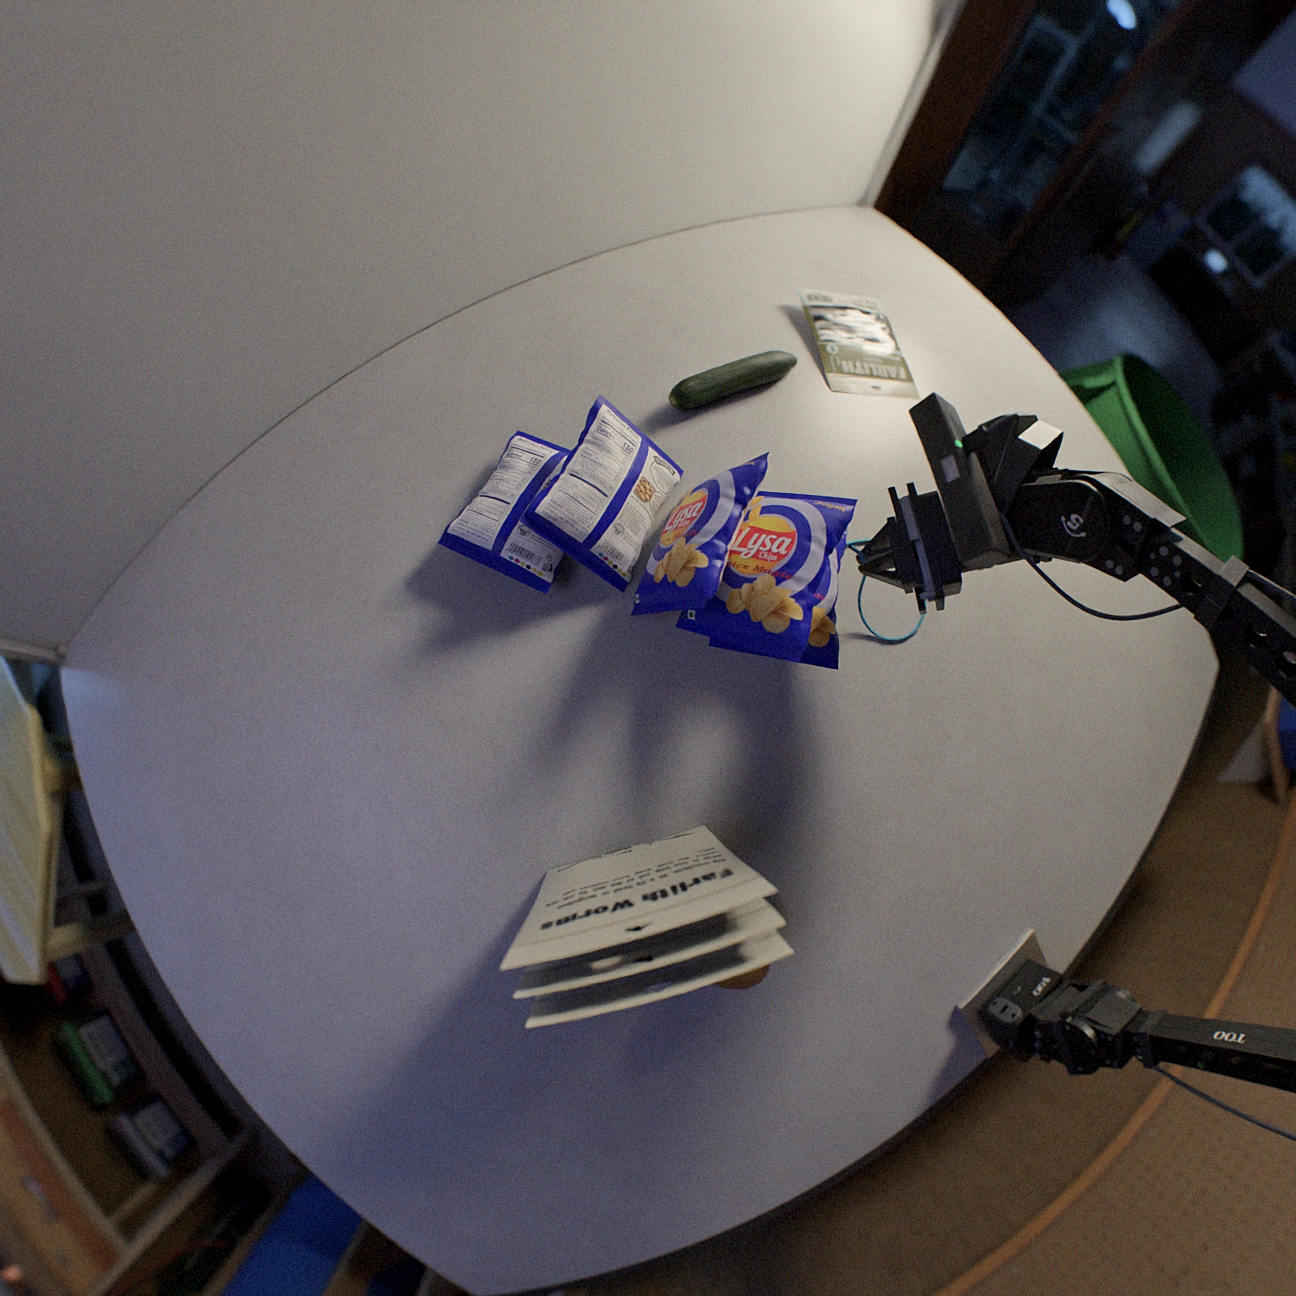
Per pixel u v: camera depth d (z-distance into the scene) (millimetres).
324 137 200
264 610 433
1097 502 189
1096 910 397
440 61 182
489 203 383
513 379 495
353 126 206
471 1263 269
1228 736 764
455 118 254
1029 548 257
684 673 438
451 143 282
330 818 398
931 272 596
